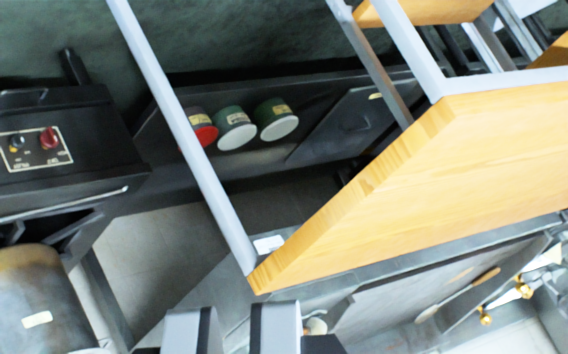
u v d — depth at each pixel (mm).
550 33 3975
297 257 1583
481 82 1411
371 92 3267
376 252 1796
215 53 3105
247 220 3615
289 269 1617
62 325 2393
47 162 2417
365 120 3459
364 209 1514
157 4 2710
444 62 3450
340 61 3590
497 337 3972
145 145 2873
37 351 2327
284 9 3064
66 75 2677
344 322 2971
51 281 2449
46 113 2496
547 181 1946
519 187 1877
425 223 1776
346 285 2596
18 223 2403
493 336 3963
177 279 3316
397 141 1411
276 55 3313
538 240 3292
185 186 3286
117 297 3158
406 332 3549
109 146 2544
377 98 3339
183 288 3309
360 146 3742
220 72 3233
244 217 3615
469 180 1656
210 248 3458
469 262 3067
